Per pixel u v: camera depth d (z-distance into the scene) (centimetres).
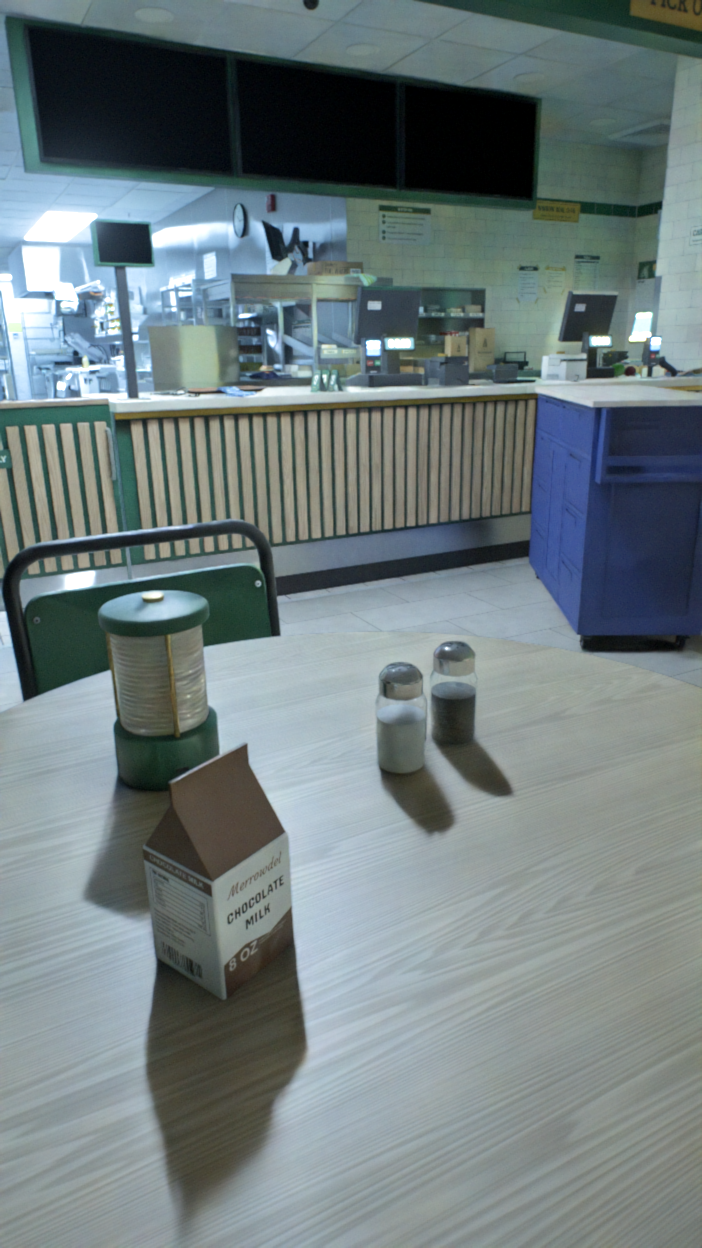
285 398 339.5
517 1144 34.6
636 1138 34.8
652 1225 31.3
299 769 66.1
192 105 456.4
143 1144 34.9
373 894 50.7
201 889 40.7
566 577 312.4
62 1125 35.8
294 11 411.9
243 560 356.2
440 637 96.0
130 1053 39.5
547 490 349.8
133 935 47.5
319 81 484.4
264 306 736.0
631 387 348.6
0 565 308.8
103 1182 33.3
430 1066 38.4
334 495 368.2
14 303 1811.6
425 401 374.4
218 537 346.3
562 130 645.3
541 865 53.3
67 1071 38.5
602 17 356.9
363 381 397.4
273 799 61.7
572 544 302.0
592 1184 32.9
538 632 321.1
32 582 317.0
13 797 62.6
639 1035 40.0
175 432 326.7
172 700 60.8
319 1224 31.6
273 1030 40.6
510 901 49.8
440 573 408.8
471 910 49.1
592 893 50.4
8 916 49.3
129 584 111.1
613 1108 36.2
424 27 435.2
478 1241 30.9
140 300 1186.0
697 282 481.1
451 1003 42.1
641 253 737.2
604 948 45.8
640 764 65.9
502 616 341.1
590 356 451.8
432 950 45.9
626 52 477.3
